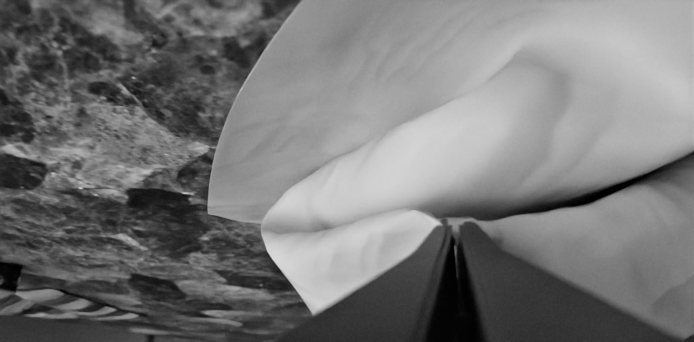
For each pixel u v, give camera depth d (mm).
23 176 203
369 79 137
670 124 92
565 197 115
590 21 101
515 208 120
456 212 125
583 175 102
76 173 200
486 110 102
